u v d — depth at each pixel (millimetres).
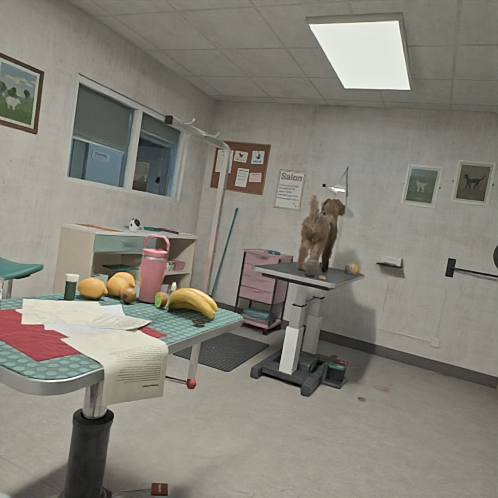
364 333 4333
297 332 3070
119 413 2279
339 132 4436
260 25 2915
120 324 1197
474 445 2616
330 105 4473
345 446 2335
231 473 1916
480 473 2289
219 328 1368
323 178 4508
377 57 3017
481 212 3891
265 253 4314
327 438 2391
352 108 4379
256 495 1792
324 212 3306
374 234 4289
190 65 3971
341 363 3314
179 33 3280
